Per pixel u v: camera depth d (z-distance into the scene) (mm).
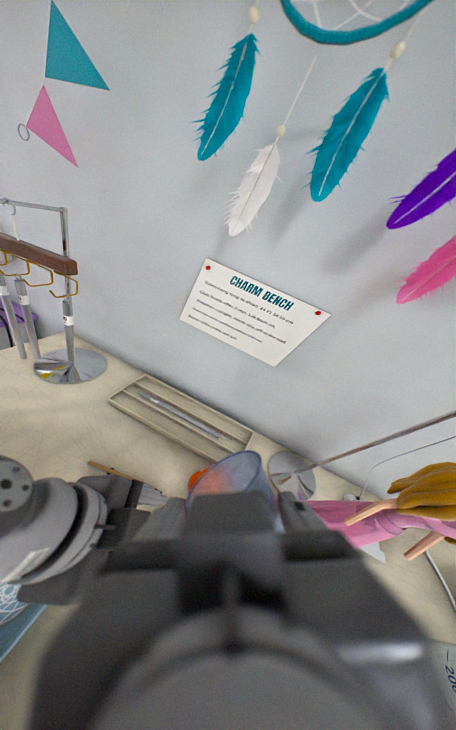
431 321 270
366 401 368
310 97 209
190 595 62
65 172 349
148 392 514
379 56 182
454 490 176
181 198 303
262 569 64
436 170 168
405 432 297
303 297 314
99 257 419
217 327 399
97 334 565
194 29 213
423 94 184
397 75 184
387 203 228
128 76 252
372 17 146
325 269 283
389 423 374
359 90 161
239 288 340
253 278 326
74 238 417
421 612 342
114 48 244
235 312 367
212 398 527
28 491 142
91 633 56
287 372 398
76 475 346
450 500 175
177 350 480
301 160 235
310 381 389
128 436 422
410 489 204
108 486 209
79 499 180
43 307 593
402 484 216
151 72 243
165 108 256
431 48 171
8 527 123
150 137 277
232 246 313
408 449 389
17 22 265
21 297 325
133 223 352
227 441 479
